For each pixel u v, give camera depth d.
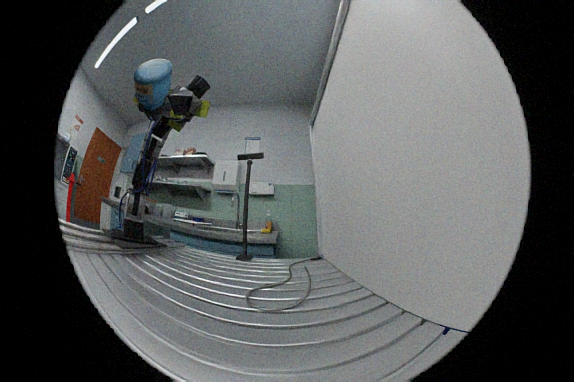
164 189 1.296
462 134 0.055
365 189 0.249
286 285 0.244
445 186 0.081
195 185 1.118
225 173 1.331
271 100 1.899
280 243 1.253
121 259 0.090
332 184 0.438
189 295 0.129
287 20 0.799
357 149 0.282
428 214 0.101
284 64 1.336
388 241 0.164
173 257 0.272
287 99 1.893
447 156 0.078
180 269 0.214
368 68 0.197
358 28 0.177
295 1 0.586
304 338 0.078
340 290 0.199
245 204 0.514
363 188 0.256
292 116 1.846
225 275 0.262
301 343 0.069
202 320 0.080
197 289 0.157
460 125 0.056
